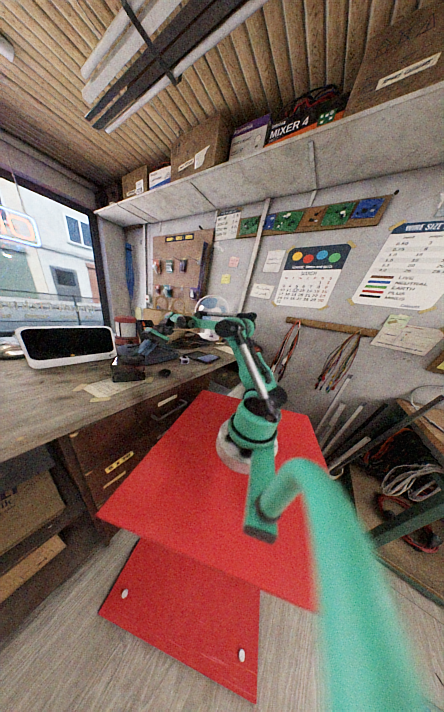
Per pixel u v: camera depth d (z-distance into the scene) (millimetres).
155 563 583
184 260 1231
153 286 1536
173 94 641
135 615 484
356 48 473
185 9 387
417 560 588
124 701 385
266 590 186
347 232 731
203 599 526
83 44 543
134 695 392
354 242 728
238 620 499
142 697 391
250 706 398
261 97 611
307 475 106
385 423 816
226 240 1045
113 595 510
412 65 400
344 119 479
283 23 450
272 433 308
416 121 453
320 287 843
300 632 500
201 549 210
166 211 1119
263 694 412
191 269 1237
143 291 1676
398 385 787
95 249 1499
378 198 648
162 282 1453
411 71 403
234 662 439
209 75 573
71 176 1150
